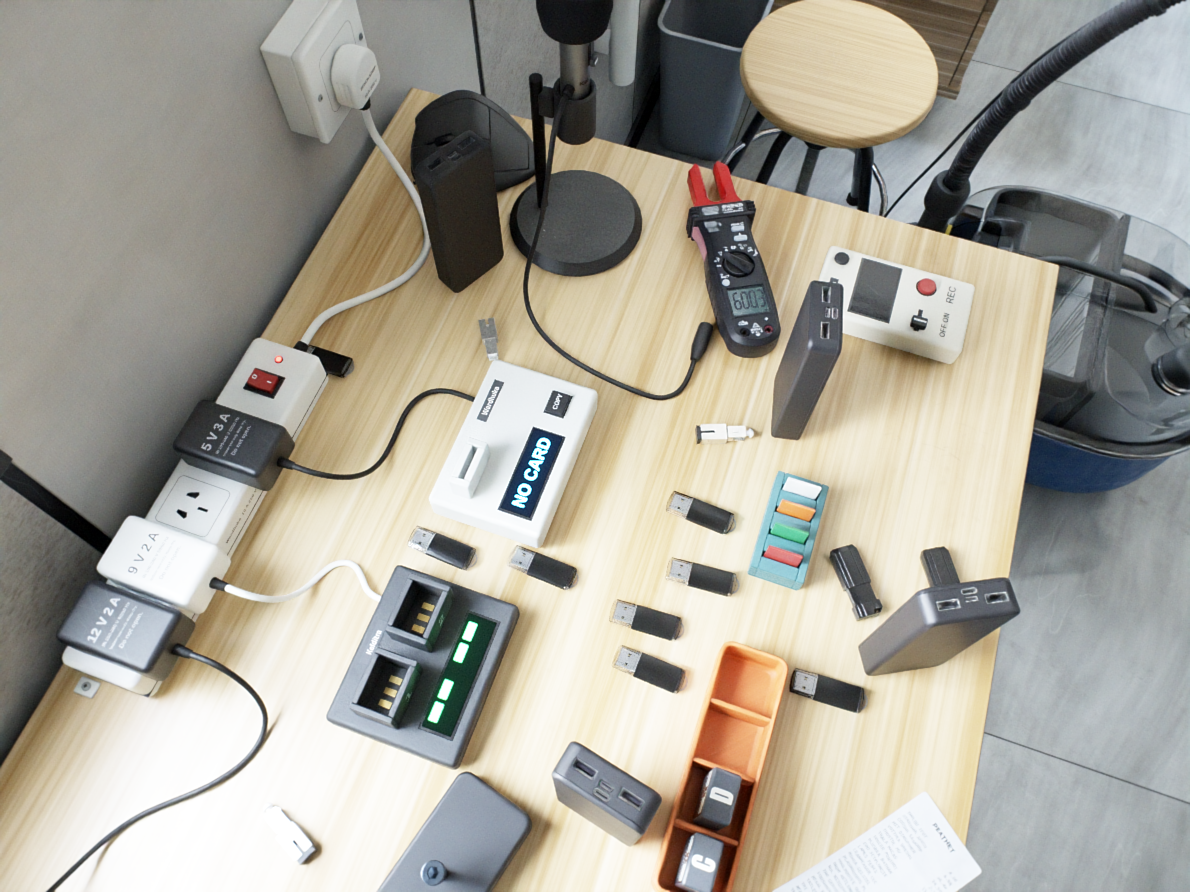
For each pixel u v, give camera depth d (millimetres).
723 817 544
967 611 516
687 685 631
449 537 675
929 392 733
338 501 686
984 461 707
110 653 568
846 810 597
